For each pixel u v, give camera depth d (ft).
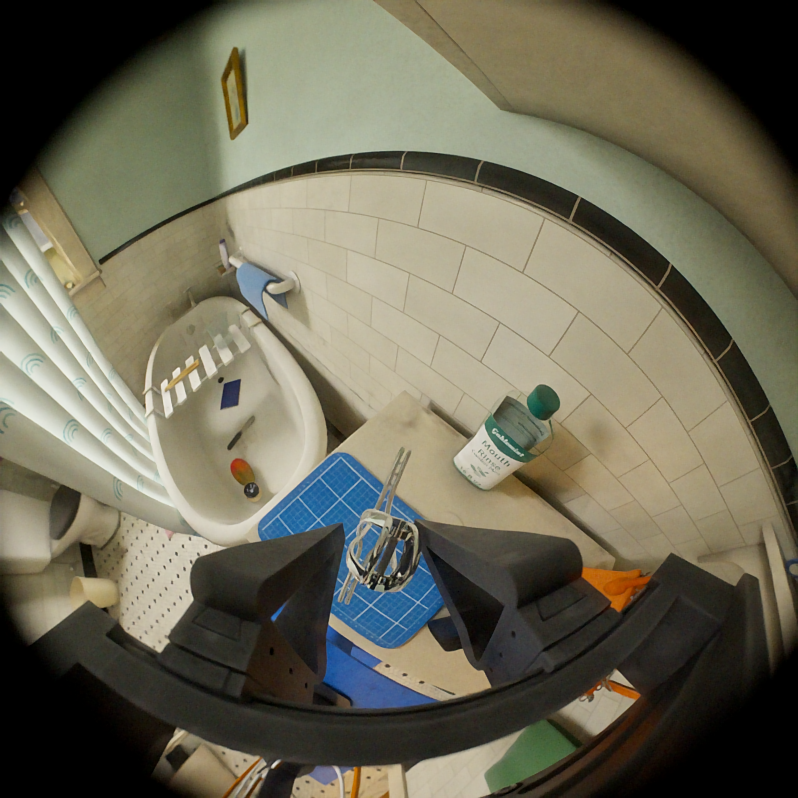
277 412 3.601
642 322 0.476
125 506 0.620
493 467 1.019
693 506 0.473
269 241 1.683
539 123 0.224
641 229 0.284
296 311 2.203
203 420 3.221
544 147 0.293
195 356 3.564
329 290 1.591
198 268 2.923
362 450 1.308
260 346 2.968
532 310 0.796
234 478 2.668
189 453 2.401
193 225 2.073
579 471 1.071
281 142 0.679
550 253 0.593
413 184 0.685
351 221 1.023
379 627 0.775
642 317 0.466
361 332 1.670
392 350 1.567
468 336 1.100
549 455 1.180
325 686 0.626
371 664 1.926
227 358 2.670
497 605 0.179
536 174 0.397
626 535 0.968
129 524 1.775
